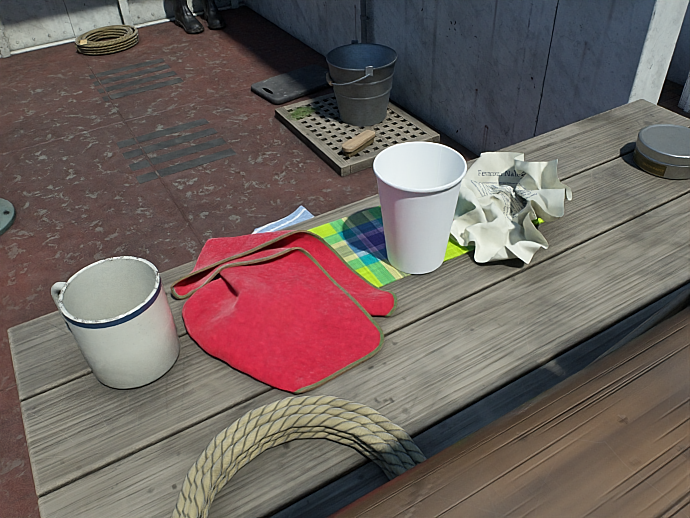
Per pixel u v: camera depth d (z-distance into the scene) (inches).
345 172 87.75
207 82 116.87
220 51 129.70
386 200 22.34
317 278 23.84
